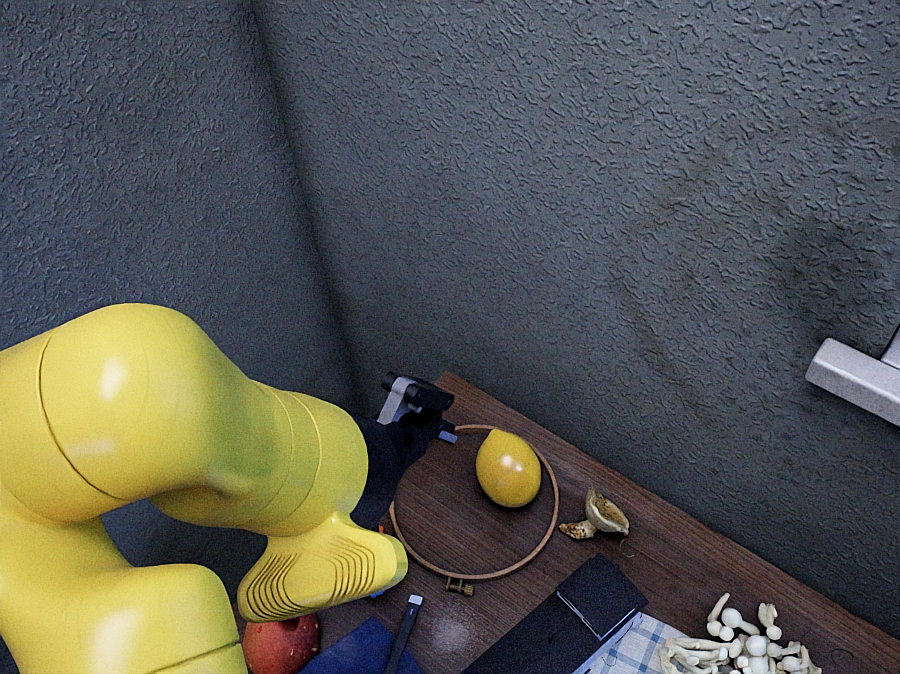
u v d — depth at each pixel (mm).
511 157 774
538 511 906
